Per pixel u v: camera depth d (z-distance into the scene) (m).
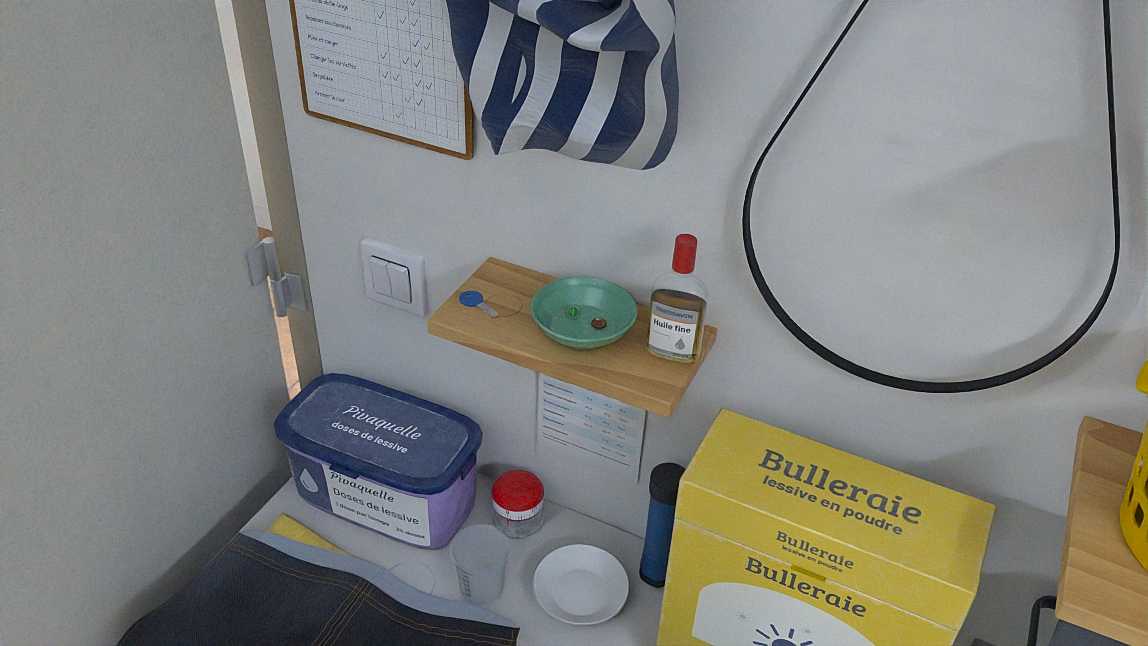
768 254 0.904
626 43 0.705
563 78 0.837
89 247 0.953
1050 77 0.716
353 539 1.184
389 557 1.165
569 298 0.986
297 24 0.992
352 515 1.184
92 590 1.105
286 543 1.157
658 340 0.918
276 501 1.226
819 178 0.840
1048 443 0.882
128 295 1.016
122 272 1.000
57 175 0.896
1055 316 0.814
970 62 0.735
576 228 0.987
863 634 0.870
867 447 0.975
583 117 0.837
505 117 0.855
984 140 0.761
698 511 0.881
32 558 1.012
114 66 0.914
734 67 0.819
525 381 1.144
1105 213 0.751
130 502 1.115
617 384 0.905
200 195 1.063
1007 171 0.766
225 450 1.239
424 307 1.143
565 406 1.130
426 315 1.158
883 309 0.882
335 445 1.138
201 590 1.106
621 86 0.812
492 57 0.833
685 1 0.807
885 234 0.841
